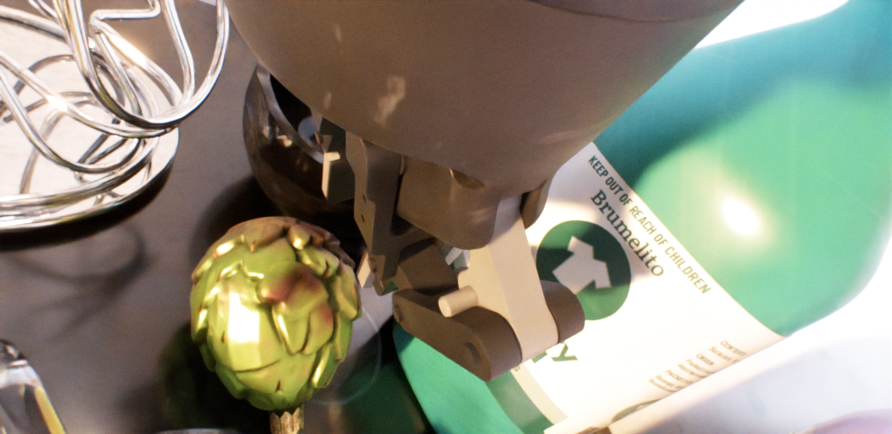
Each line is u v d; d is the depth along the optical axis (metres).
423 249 0.141
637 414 0.303
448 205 0.081
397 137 0.058
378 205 0.102
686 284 0.145
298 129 0.296
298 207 0.233
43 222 0.187
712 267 0.140
